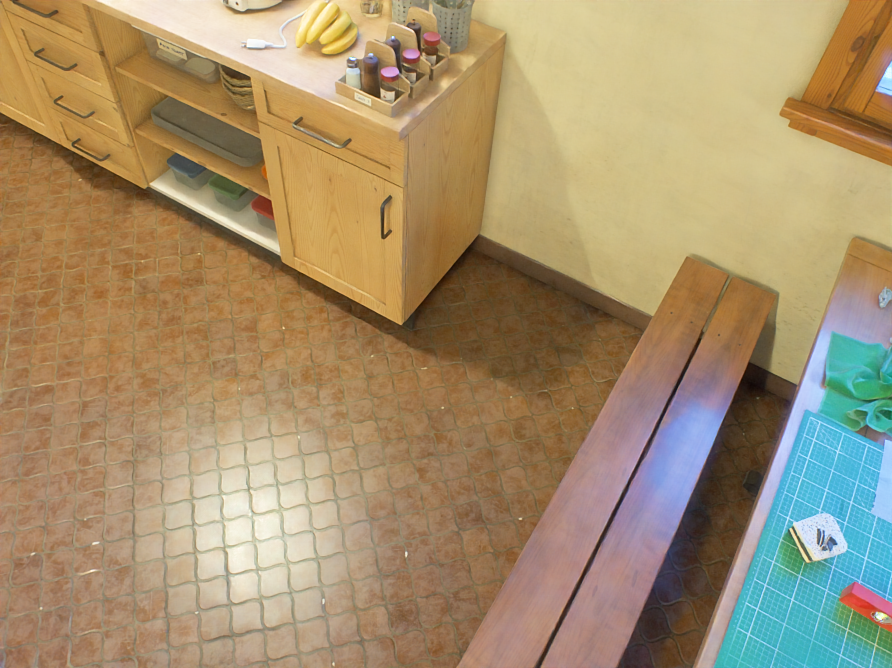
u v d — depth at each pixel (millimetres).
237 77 2283
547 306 2667
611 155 2200
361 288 2443
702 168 2064
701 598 2055
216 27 2041
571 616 1566
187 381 2396
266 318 2566
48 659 1867
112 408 2320
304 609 1981
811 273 2101
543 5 1988
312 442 2286
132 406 2329
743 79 1832
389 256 2223
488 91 2185
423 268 2385
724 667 1235
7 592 1961
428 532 2131
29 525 2076
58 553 2033
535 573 1619
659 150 2100
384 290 2378
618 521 1702
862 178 1836
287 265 2719
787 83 1780
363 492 2196
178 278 2654
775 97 1819
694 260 2220
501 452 2300
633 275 2477
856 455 1498
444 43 1931
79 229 2773
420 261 2333
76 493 2144
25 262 2662
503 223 2644
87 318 2525
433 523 2148
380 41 1917
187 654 1895
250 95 2204
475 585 2046
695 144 2026
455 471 2253
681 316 2085
